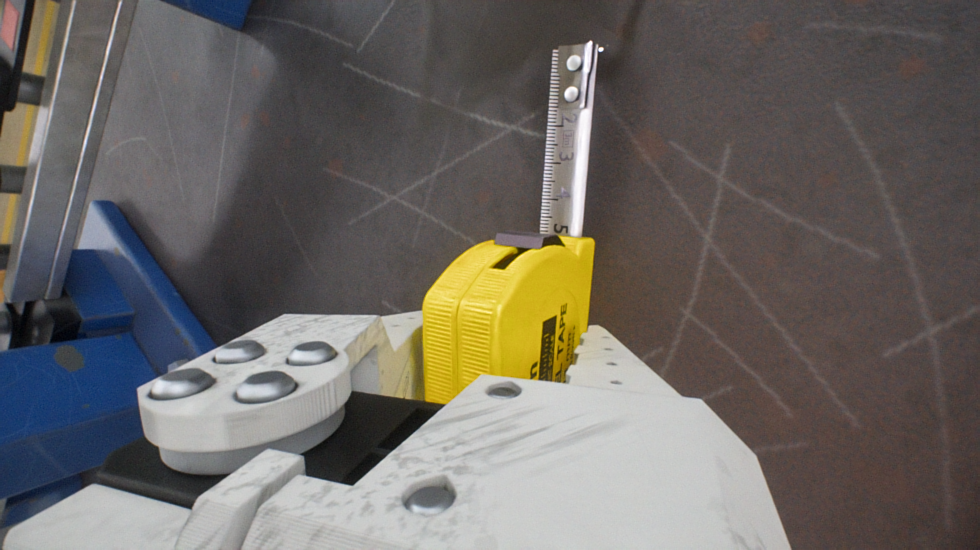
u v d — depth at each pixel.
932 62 0.096
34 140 0.182
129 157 0.260
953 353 0.097
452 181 0.155
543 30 0.135
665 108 0.121
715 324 0.119
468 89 0.150
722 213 0.116
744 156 0.113
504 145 0.145
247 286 0.214
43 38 2.284
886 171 0.100
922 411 0.100
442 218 0.158
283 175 0.197
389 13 0.164
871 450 0.105
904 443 0.102
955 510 0.098
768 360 0.114
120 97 0.260
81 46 0.168
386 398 0.065
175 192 0.239
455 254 0.157
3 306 0.231
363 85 0.172
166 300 0.233
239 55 0.206
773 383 0.113
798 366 0.111
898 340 0.101
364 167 0.174
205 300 0.232
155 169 0.247
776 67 0.109
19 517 0.297
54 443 0.192
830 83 0.104
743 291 0.115
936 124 0.096
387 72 0.166
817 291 0.108
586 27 0.130
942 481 0.099
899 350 0.101
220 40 0.212
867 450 0.105
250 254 0.212
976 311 0.095
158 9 0.236
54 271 0.213
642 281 0.127
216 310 0.228
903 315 0.101
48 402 0.195
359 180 0.176
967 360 0.096
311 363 0.057
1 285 2.299
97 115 0.185
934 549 0.101
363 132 0.173
